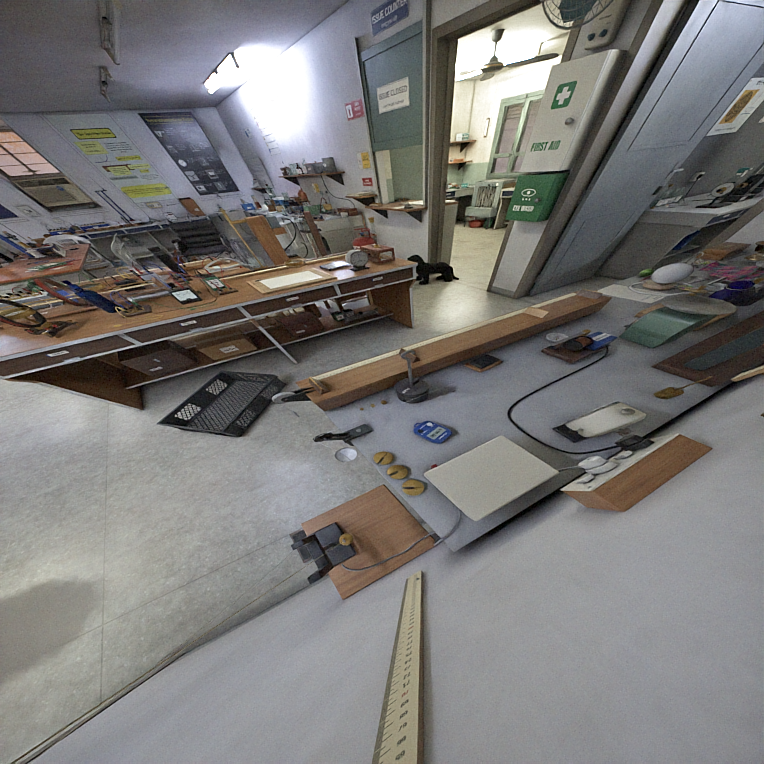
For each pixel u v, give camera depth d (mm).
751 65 1333
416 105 1829
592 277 2745
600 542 246
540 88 3358
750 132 2032
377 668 226
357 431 579
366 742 158
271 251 1735
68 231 4116
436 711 155
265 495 1156
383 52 1732
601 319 887
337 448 1320
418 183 2871
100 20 1617
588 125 1307
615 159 1478
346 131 2459
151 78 2599
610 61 1099
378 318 2212
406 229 2863
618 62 1116
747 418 374
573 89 1206
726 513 198
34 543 1070
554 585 217
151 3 1519
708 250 1205
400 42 1620
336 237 3317
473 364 718
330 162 2786
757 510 185
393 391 687
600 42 1099
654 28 1026
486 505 381
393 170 2649
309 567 935
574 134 1316
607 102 1227
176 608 873
